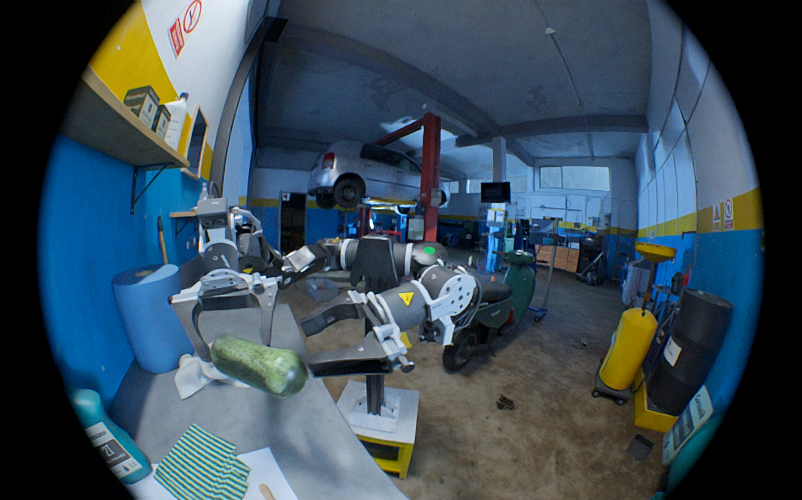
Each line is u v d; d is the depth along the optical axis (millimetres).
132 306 193
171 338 291
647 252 766
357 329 2323
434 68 2995
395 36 2168
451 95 3673
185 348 335
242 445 191
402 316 228
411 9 1553
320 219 6793
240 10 422
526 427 905
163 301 285
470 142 5992
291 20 1486
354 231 10501
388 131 6430
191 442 125
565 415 892
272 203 5712
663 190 1612
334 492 160
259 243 366
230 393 305
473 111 4178
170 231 606
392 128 6167
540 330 2276
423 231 4236
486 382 1457
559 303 3178
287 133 5691
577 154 5270
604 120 2632
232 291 219
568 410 928
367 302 255
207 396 261
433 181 4101
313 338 2006
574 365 1441
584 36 1023
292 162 8034
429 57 2676
